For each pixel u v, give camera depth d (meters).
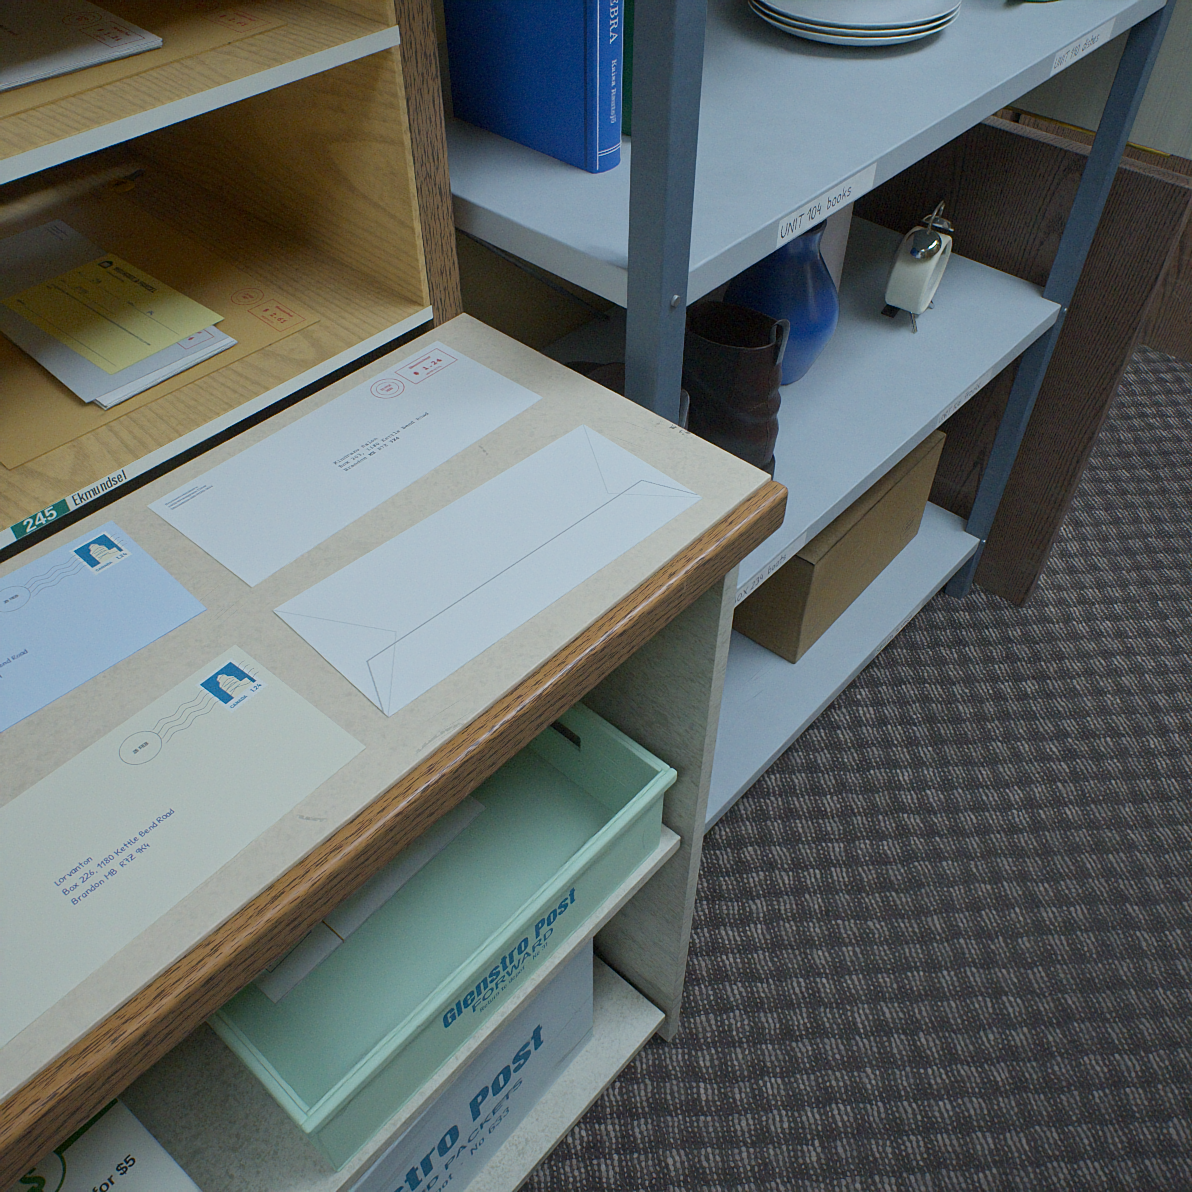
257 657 0.584
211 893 0.487
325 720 0.554
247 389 0.719
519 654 0.586
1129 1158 1.231
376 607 0.608
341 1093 0.712
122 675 0.574
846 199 0.846
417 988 0.875
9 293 0.787
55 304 0.776
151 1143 0.775
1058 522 1.690
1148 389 2.262
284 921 0.487
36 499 0.641
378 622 0.601
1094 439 1.585
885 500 1.518
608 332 1.385
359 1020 0.856
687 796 0.955
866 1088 1.283
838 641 1.584
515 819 0.984
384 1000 0.868
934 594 1.687
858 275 1.486
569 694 0.591
